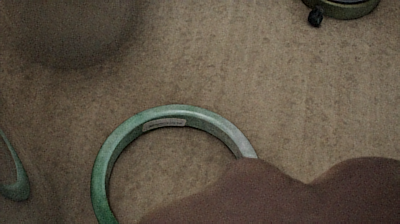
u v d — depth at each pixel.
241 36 0.255
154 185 0.221
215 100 0.239
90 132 0.231
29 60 0.247
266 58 0.249
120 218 0.215
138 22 0.257
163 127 0.233
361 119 0.236
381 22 0.261
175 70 0.246
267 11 0.262
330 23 0.259
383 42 0.255
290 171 0.225
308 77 0.245
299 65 0.248
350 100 0.241
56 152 0.227
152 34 0.254
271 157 0.228
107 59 0.248
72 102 0.237
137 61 0.247
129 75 0.244
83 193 0.219
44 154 0.226
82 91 0.240
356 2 0.253
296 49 0.252
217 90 0.241
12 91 0.239
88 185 0.221
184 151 0.228
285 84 0.244
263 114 0.237
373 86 0.244
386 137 0.233
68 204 0.217
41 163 0.224
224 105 0.238
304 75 0.246
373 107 0.239
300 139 0.232
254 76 0.245
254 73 0.246
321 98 0.241
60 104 0.237
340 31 0.257
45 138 0.229
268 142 0.231
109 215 0.202
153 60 0.248
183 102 0.238
